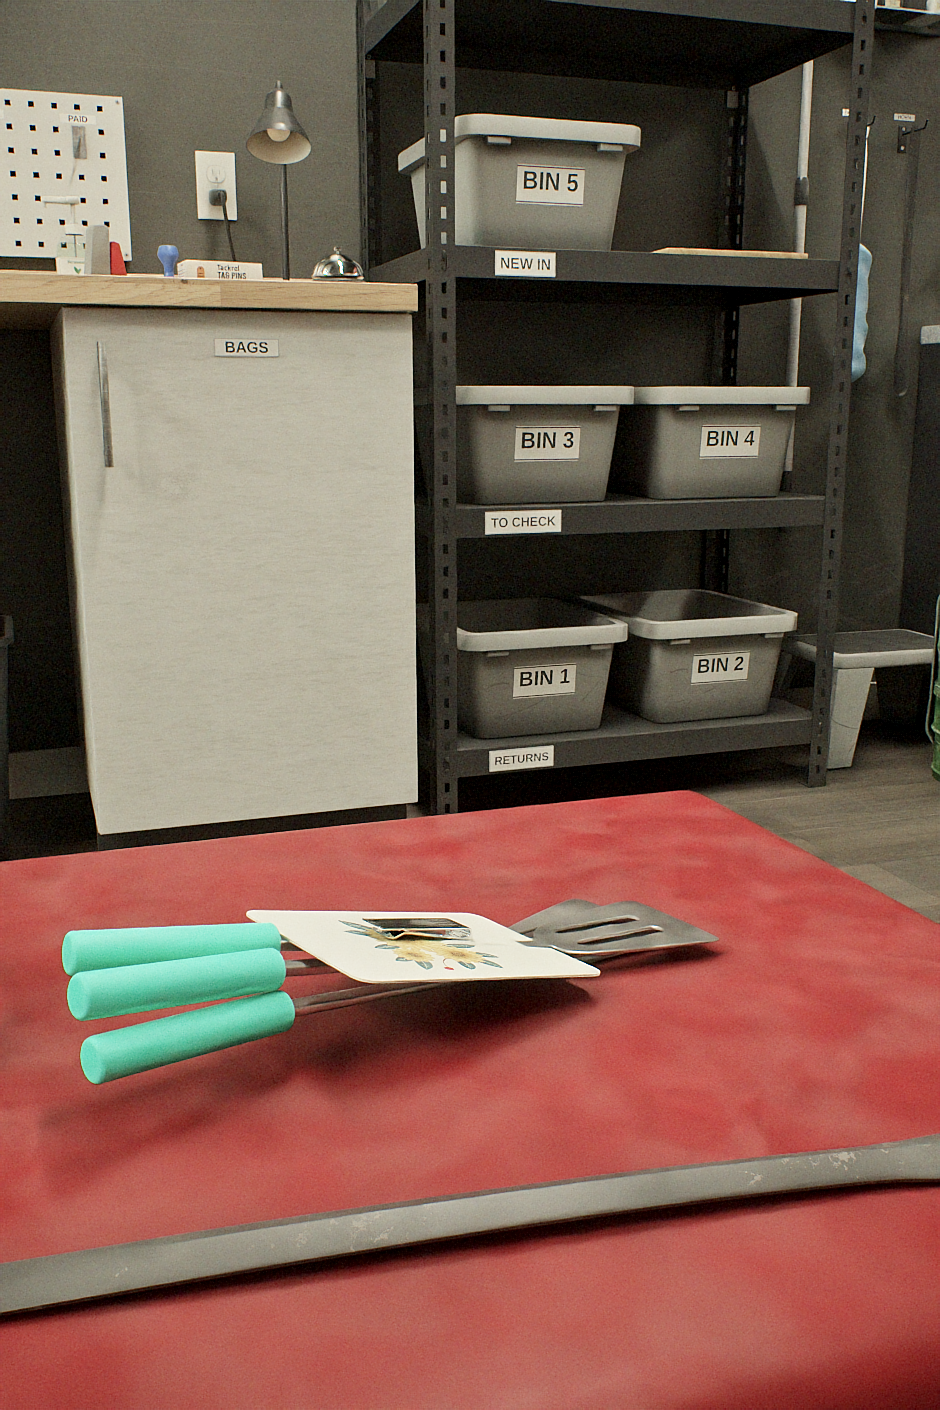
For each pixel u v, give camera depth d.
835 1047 0.587
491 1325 0.410
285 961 0.570
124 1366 0.393
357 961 0.568
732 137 2.646
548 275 2.133
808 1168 0.478
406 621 2.018
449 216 2.058
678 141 2.627
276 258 2.421
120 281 1.754
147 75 2.283
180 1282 0.422
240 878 0.801
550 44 2.421
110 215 2.294
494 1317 0.414
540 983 0.651
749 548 2.884
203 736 1.952
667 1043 0.590
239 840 0.874
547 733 2.375
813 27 2.192
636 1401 0.383
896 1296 0.425
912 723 3.006
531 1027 0.605
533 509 2.215
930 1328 0.415
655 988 0.646
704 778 2.591
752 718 2.492
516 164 2.116
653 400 2.283
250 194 2.382
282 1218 0.449
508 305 2.585
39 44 2.218
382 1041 0.592
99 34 2.245
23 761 2.456
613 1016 0.616
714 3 2.127
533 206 2.147
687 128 2.628
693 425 2.320
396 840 0.873
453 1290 0.426
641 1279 0.432
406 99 2.436
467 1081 0.557
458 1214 0.448
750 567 2.895
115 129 2.267
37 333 2.315
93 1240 0.451
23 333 2.307
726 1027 0.605
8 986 0.649
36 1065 0.571
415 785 2.083
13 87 2.219
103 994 0.497
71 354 1.777
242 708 1.962
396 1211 0.447
